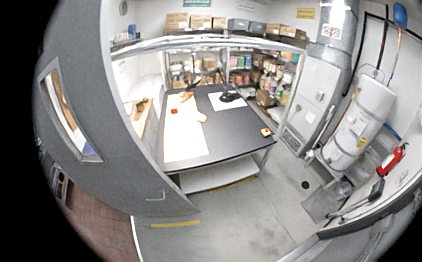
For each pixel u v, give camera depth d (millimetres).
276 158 1836
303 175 1541
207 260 480
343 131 1081
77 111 129
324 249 349
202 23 1807
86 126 163
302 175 1542
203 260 470
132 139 273
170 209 695
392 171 383
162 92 1900
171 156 832
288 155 1890
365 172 909
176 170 748
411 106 380
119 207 440
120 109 227
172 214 805
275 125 2509
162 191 469
